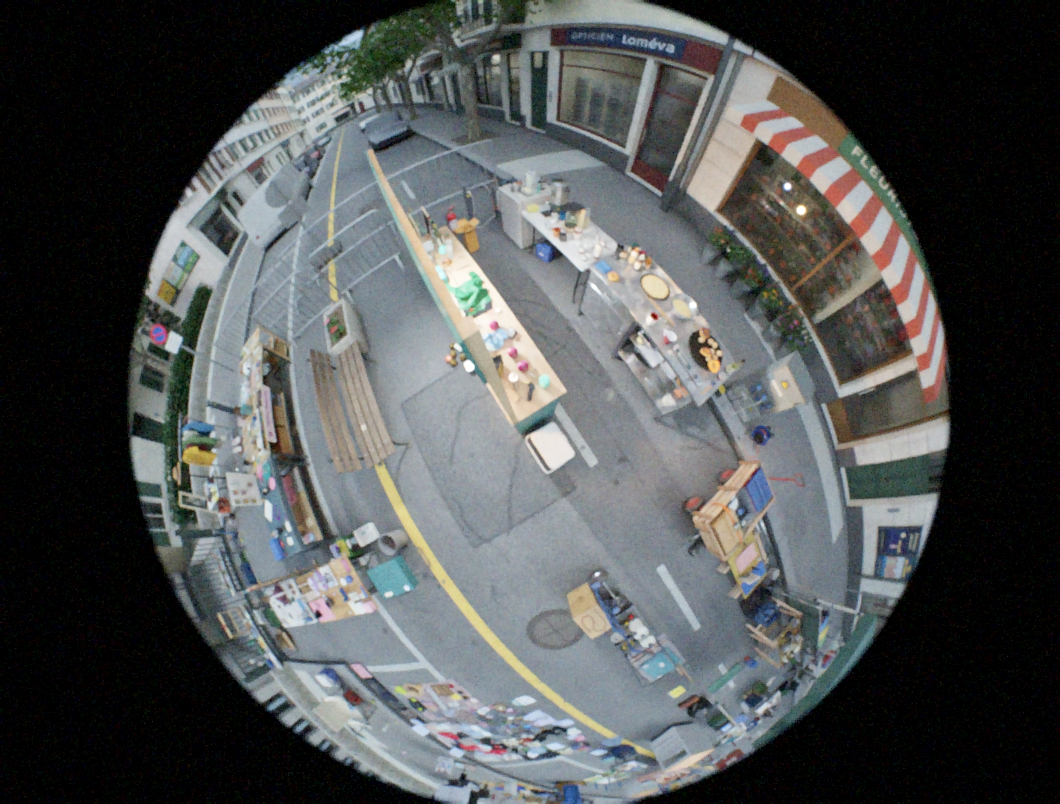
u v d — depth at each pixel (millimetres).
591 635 1614
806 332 2175
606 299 2188
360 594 1444
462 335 501
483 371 701
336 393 2066
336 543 1962
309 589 1371
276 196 1438
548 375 1747
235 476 1255
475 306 1832
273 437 1857
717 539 1763
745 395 2282
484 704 1597
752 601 1815
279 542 1439
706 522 1803
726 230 2412
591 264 2053
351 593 1434
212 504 1349
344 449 1827
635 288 1999
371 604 1403
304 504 2017
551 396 1712
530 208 2358
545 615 2078
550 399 1707
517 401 1698
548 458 2180
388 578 1622
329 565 1490
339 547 1940
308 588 1372
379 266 2907
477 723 1408
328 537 2019
